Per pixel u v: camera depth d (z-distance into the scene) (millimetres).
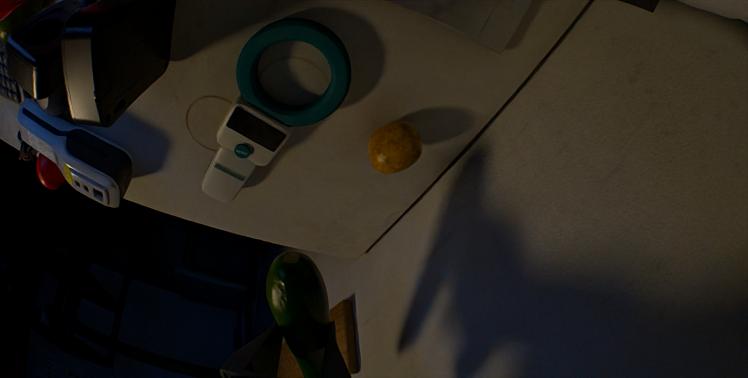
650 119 113
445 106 236
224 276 1144
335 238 375
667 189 98
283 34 154
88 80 74
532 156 213
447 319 246
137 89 126
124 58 97
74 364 854
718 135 58
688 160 83
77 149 153
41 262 564
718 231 55
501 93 228
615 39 139
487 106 238
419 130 253
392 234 386
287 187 290
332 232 363
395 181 302
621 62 136
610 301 118
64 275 652
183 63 167
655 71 106
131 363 1340
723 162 55
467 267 247
